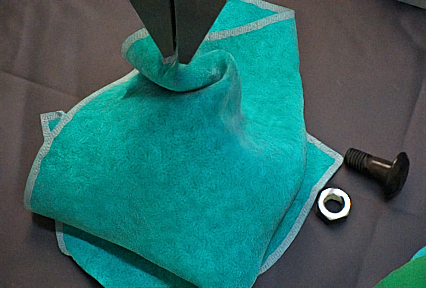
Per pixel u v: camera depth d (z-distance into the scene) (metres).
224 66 0.529
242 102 0.581
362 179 0.583
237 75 0.526
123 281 0.547
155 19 0.453
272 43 0.603
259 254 0.542
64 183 0.531
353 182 0.582
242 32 0.600
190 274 0.524
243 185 0.516
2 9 0.629
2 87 0.608
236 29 0.599
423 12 0.627
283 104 0.581
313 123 0.597
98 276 0.550
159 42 0.479
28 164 0.588
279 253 0.563
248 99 0.584
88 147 0.523
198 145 0.502
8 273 0.562
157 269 0.552
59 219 0.551
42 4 0.631
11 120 0.599
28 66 0.613
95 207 0.528
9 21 0.626
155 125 0.507
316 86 0.607
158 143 0.503
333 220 0.564
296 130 0.567
